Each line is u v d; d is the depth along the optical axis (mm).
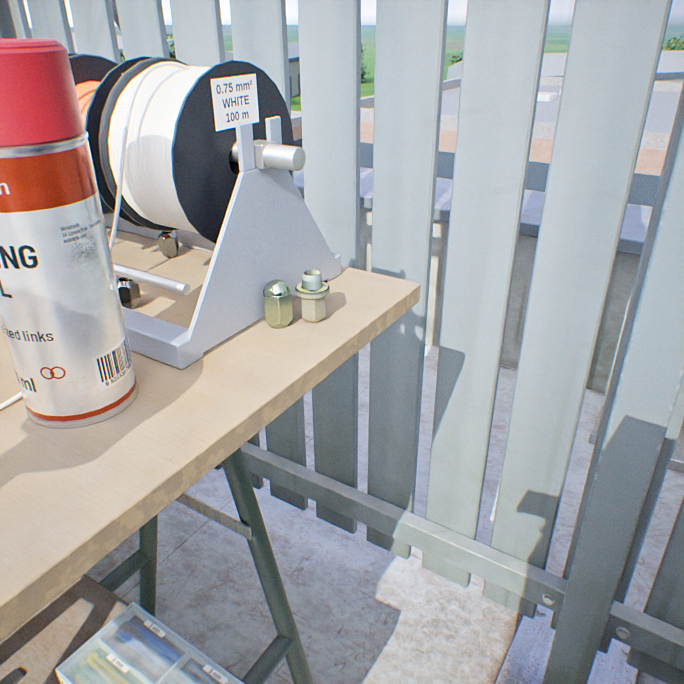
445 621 1136
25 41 275
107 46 1012
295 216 468
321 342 438
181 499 784
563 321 778
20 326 317
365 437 1631
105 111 407
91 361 336
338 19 774
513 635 1110
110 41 1006
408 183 816
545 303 781
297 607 1165
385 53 759
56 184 291
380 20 746
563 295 764
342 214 895
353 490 1126
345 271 558
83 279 317
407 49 742
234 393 379
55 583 266
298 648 815
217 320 421
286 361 414
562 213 723
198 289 523
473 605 1167
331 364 430
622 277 1645
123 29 977
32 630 769
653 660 923
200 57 917
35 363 328
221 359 417
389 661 1067
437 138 777
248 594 1191
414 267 865
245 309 444
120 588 1205
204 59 915
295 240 476
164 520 1366
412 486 1054
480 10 680
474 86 717
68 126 290
